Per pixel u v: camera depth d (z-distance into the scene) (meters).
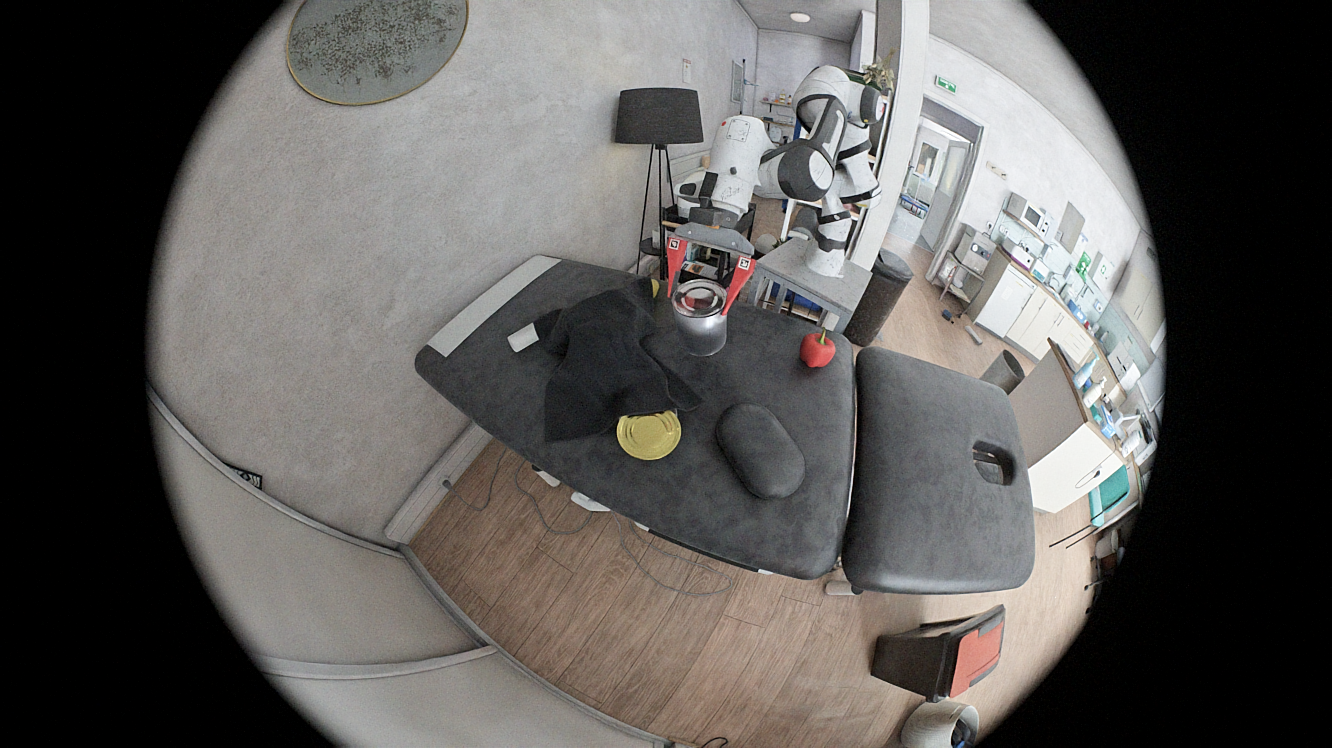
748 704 0.448
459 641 0.515
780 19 1.732
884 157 0.857
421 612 0.517
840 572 0.791
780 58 2.466
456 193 0.741
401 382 0.780
